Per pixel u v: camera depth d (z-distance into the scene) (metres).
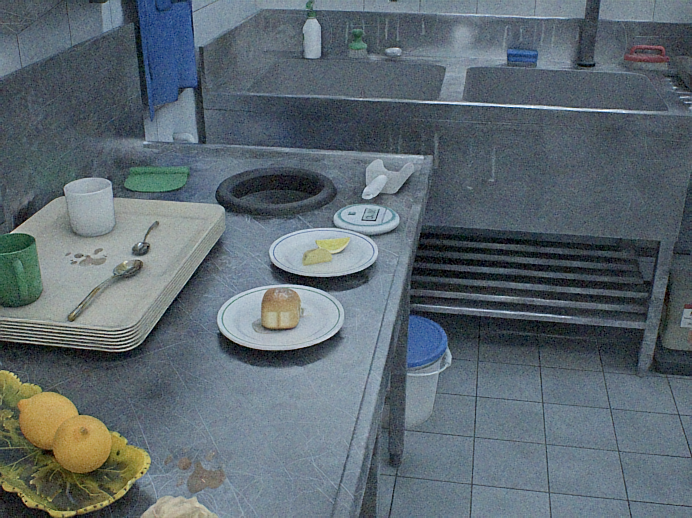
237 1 2.796
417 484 2.178
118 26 1.825
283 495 0.895
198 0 2.418
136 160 1.908
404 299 1.342
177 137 2.297
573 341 2.829
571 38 2.829
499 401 2.515
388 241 1.496
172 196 1.700
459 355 2.752
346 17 2.931
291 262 1.402
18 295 1.178
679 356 2.660
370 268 1.397
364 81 2.883
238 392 1.070
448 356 2.393
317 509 0.875
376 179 1.669
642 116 2.234
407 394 2.328
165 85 2.084
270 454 0.957
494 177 2.387
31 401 0.925
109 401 1.051
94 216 1.407
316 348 1.167
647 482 2.176
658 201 2.333
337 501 0.867
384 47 2.954
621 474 2.207
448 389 2.574
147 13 1.929
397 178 1.690
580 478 2.194
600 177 2.332
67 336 1.128
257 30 2.903
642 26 2.770
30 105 1.470
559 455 2.282
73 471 0.894
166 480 0.916
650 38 2.783
